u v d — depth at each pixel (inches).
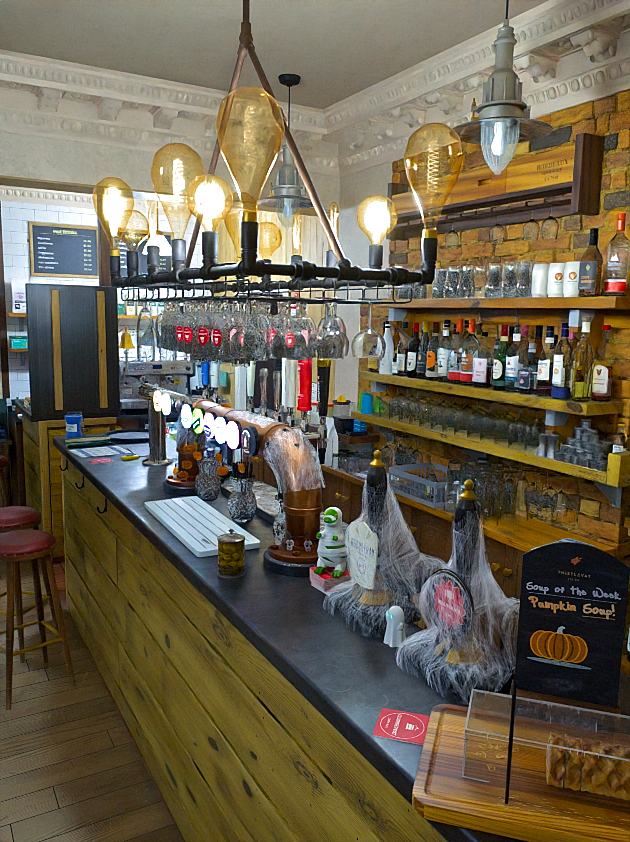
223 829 82.20
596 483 111.66
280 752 67.02
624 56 106.46
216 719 82.19
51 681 137.70
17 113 142.24
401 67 134.81
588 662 52.02
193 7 110.10
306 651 61.52
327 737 58.43
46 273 245.32
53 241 245.15
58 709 128.14
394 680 56.94
